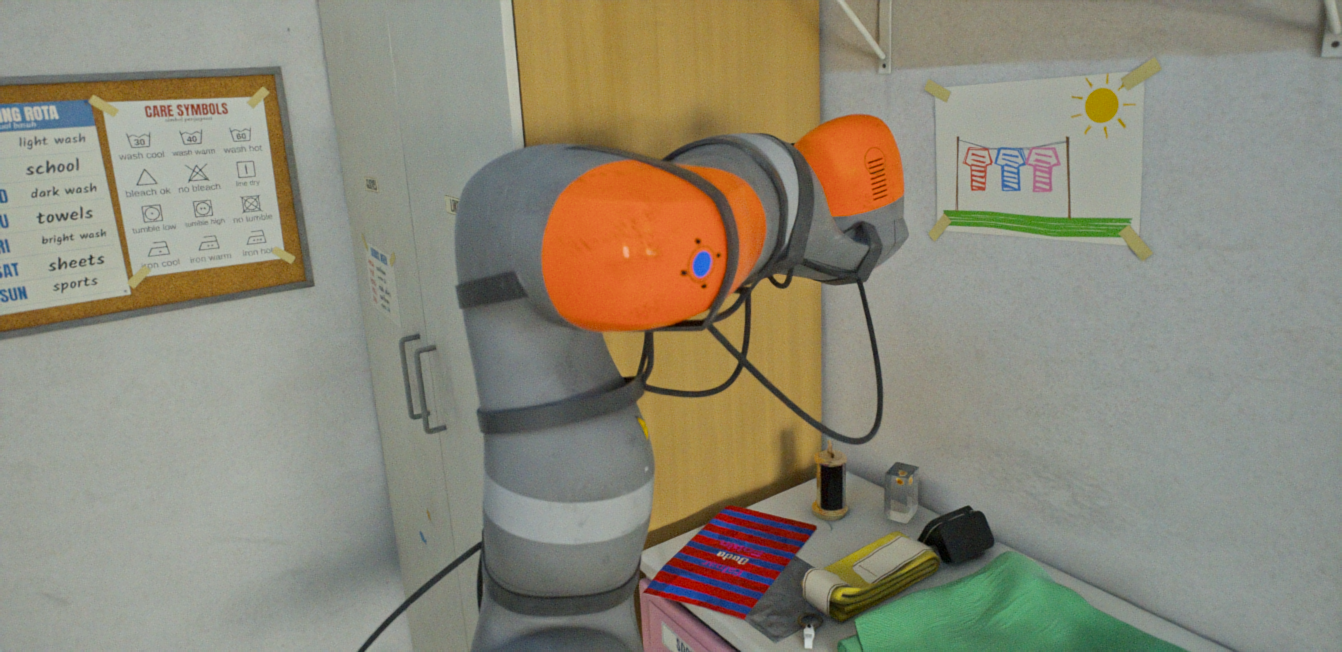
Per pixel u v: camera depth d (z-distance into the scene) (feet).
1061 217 3.557
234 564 6.377
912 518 4.327
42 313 5.374
